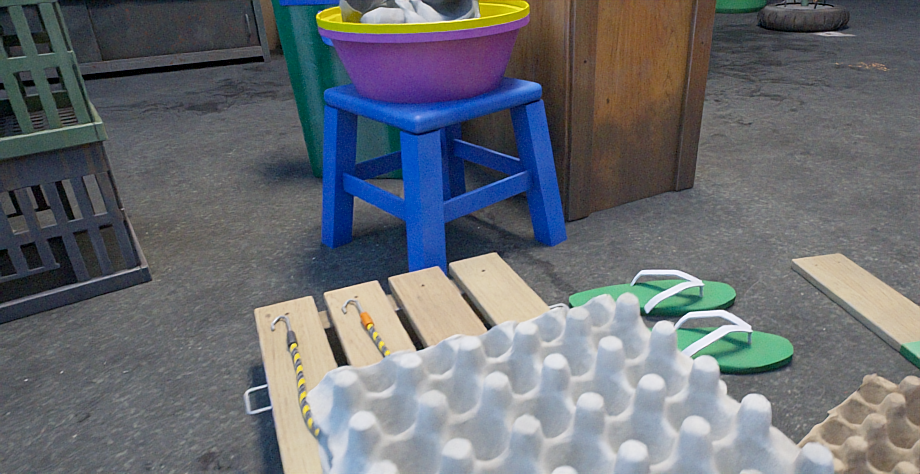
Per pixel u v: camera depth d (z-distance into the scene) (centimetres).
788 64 241.2
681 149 131.4
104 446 74.8
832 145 158.2
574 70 111.2
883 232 115.4
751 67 239.2
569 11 107.5
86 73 262.9
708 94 206.7
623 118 122.3
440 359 52.6
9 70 89.5
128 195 146.8
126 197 145.7
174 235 126.4
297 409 67.2
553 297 100.2
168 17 267.8
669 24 118.7
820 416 74.5
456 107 94.5
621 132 123.4
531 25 118.4
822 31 298.9
